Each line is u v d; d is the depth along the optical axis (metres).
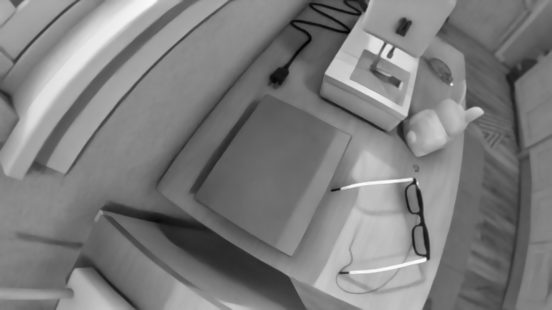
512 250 0.978
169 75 0.273
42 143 0.119
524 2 1.072
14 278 0.125
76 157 0.187
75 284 0.148
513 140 1.318
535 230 0.833
